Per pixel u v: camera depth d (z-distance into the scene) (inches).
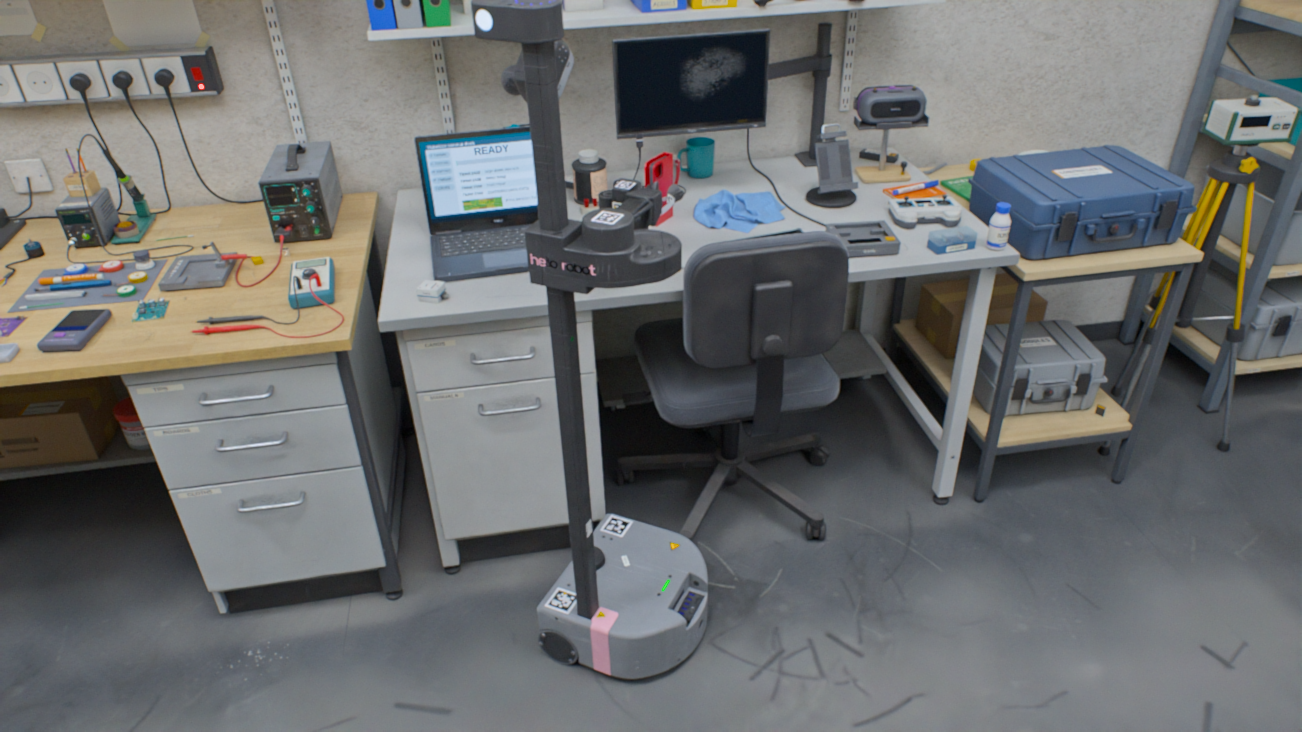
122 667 83.48
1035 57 102.90
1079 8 100.84
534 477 86.72
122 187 93.39
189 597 90.32
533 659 82.78
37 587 92.11
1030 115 106.52
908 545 93.72
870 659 81.90
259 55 89.09
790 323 78.18
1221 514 96.65
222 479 78.14
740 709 77.86
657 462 99.55
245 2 86.53
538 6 51.37
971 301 85.85
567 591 80.95
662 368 89.12
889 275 80.27
